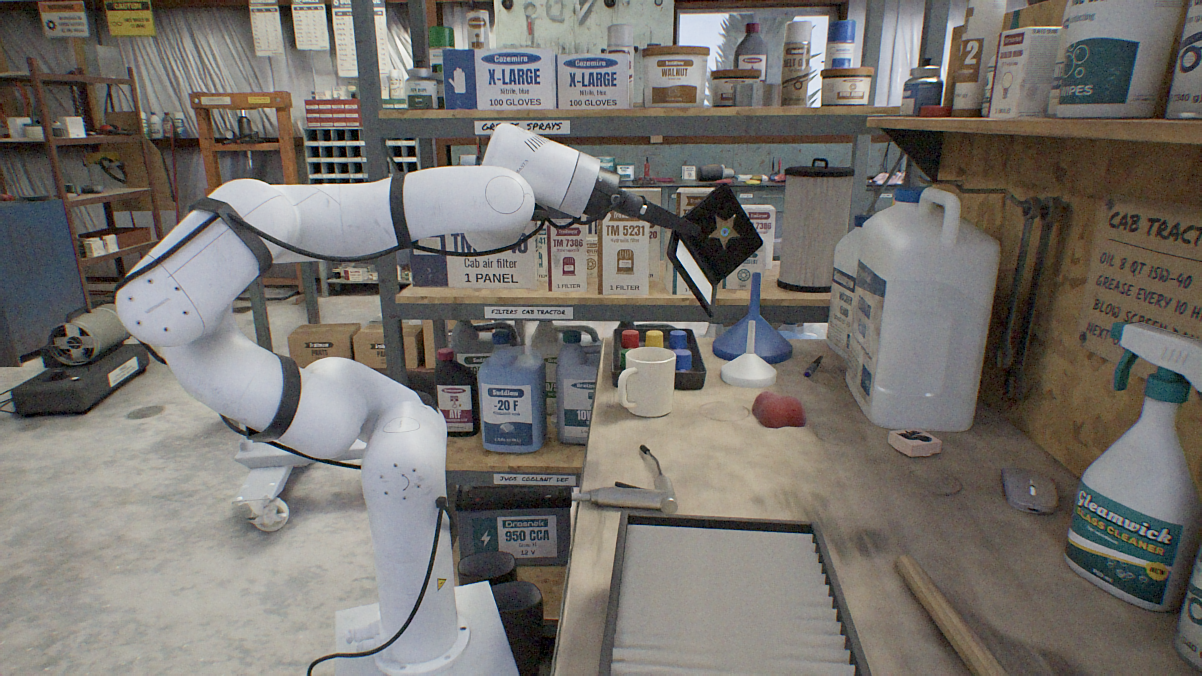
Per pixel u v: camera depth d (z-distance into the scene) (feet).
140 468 9.829
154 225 19.859
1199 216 2.514
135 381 13.094
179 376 2.628
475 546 6.854
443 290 5.590
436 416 3.052
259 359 2.622
